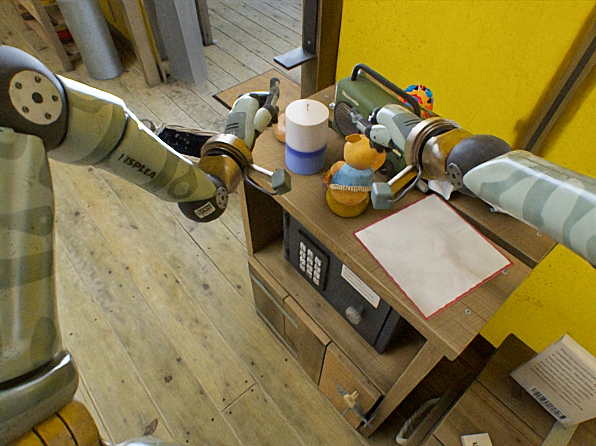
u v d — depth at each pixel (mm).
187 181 367
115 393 1172
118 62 2284
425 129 381
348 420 1074
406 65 914
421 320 522
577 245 231
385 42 926
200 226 1591
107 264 1464
